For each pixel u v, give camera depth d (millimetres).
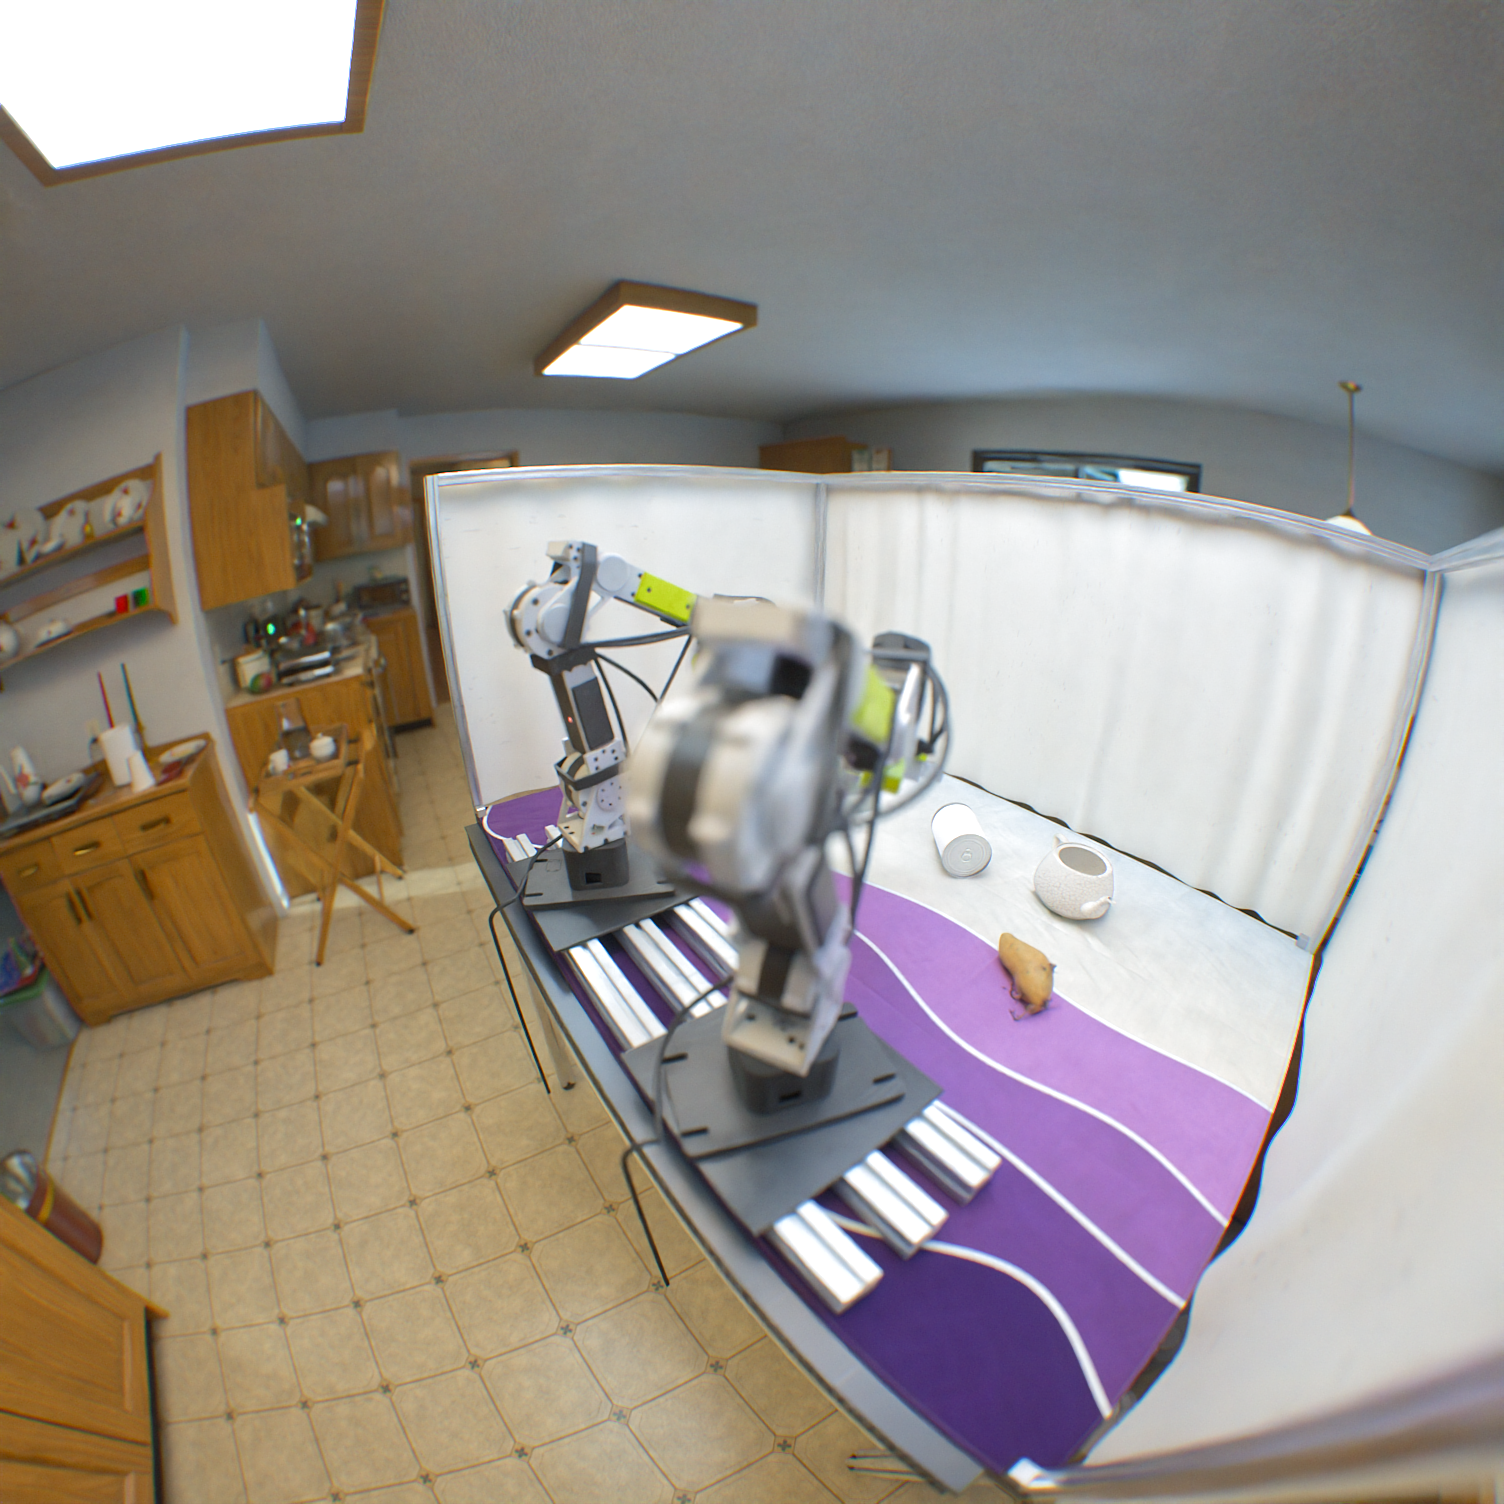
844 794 408
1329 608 542
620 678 1191
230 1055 1305
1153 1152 420
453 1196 1088
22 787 933
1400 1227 100
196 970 1447
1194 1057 515
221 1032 1376
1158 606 777
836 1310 328
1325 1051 401
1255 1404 90
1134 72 337
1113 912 779
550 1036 1327
